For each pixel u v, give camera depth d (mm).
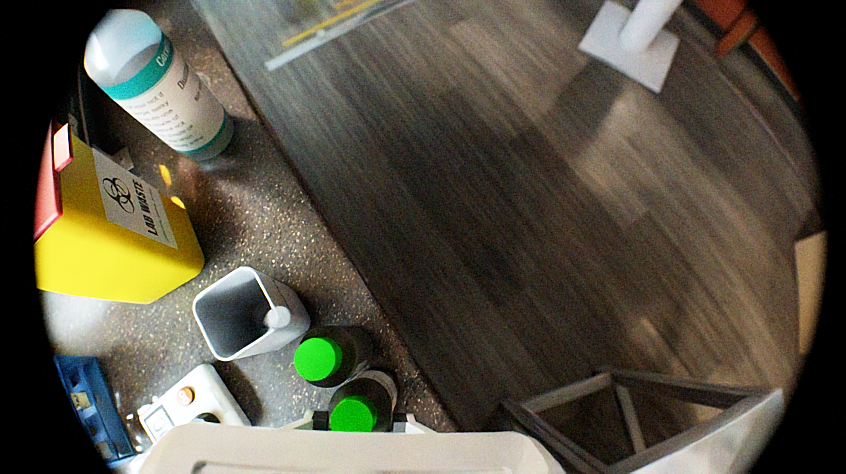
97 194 211
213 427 164
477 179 1355
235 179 366
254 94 1441
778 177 1408
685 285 1260
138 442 290
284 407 307
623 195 1353
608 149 1408
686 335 1209
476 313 1217
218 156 373
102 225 206
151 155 373
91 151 223
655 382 819
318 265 343
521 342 1193
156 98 269
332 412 204
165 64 258
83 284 230
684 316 1228
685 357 1187
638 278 1264
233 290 269
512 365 1172
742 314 1233
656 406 1140
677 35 1612
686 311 1233
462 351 1181
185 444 144
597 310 1229
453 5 1603
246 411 304
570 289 1247
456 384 1152
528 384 1156
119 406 298
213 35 427
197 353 317
